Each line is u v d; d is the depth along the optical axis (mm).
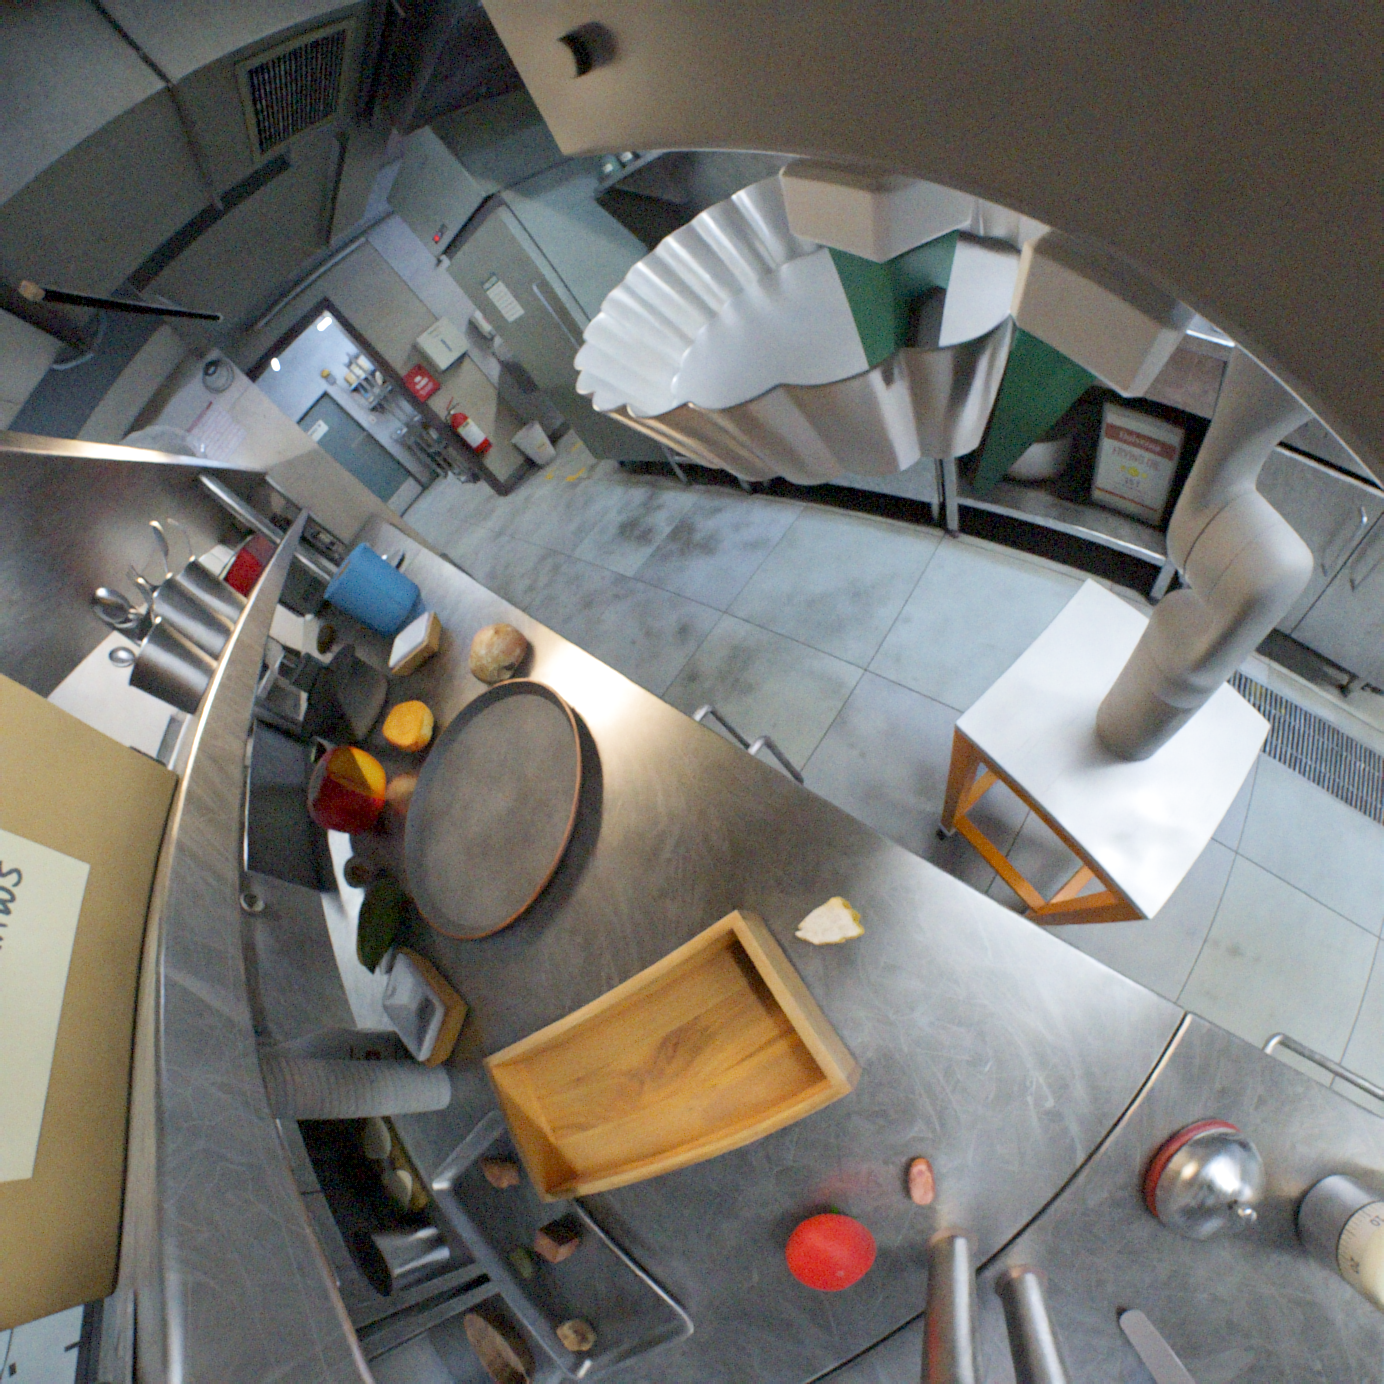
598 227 1309
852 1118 240
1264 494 468
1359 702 474
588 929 406
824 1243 156
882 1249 166
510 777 545
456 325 2516
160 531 276
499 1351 371
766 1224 209
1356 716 473
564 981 389
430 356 2445
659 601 1895
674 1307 164
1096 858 362
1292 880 487
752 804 397
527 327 1682
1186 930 625
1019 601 1204
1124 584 1052
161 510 494
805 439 76
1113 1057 178
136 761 128
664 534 2116
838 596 1510
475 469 3262
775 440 75
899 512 1564
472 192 945
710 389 121
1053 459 1033
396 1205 712
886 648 1342
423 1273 494
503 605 767
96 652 1104
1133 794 367
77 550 234
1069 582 1147
